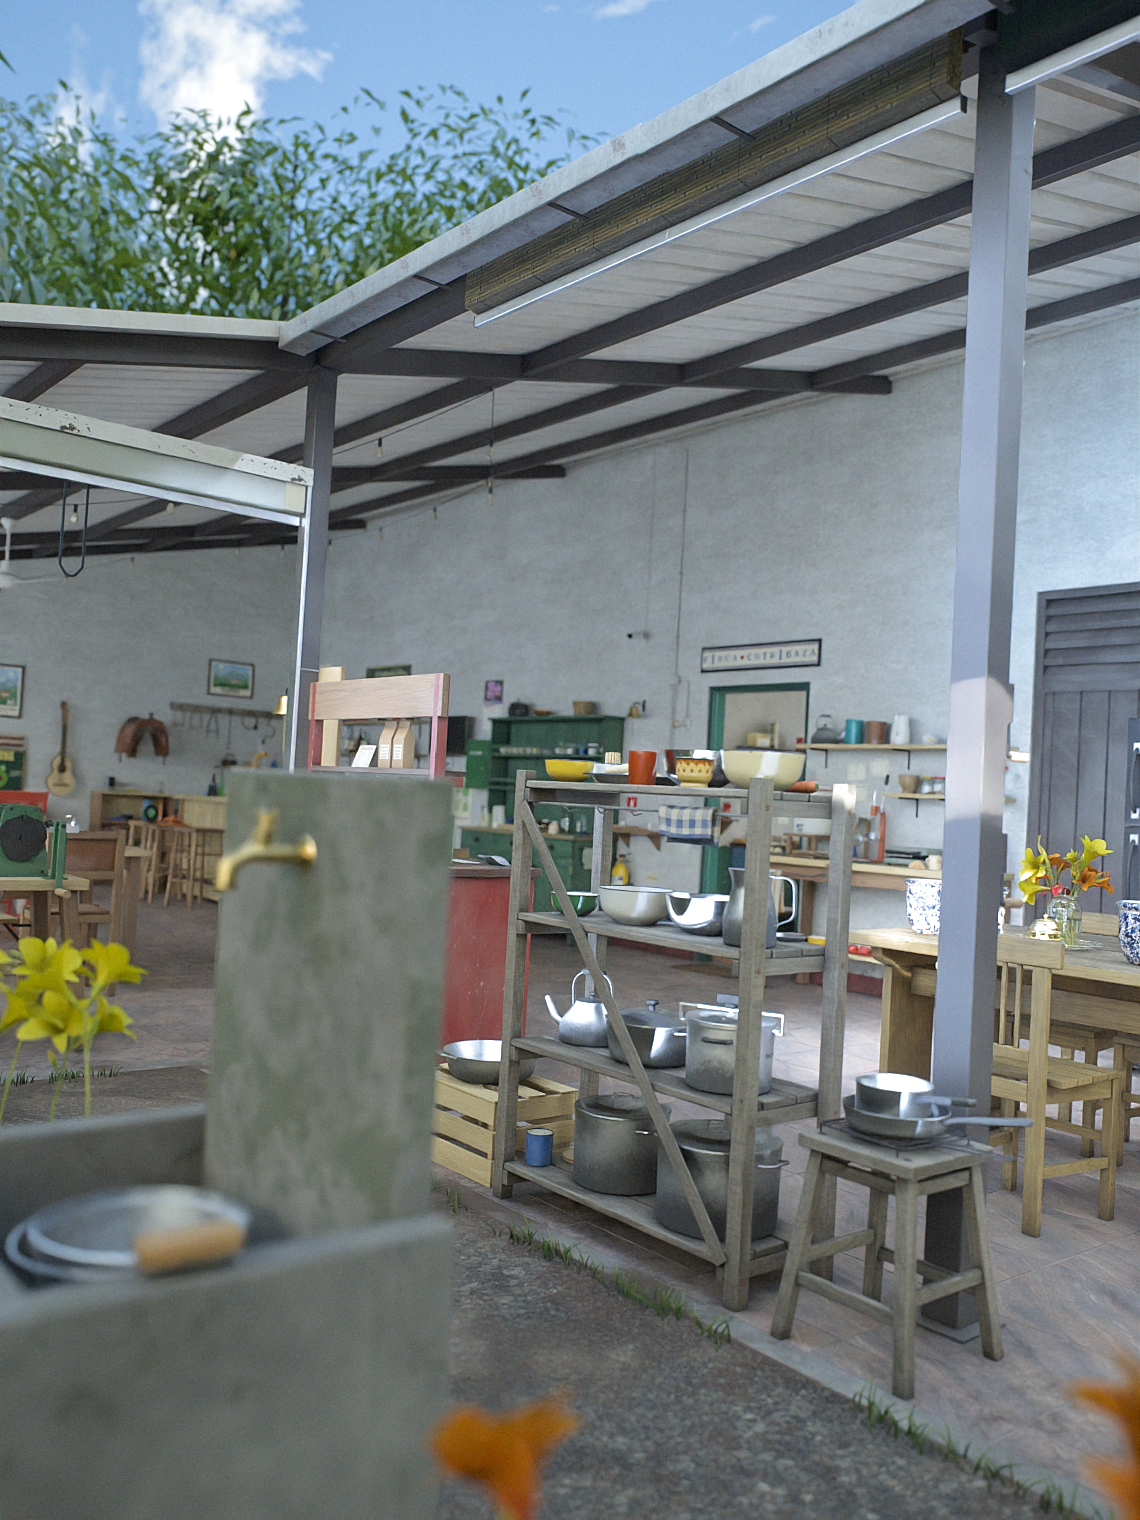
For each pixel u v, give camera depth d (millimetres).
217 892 8107
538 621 11303
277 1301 1159
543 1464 2224
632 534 10387
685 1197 3121
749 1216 2964
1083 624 7300
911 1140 2717
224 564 14242
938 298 5852
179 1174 1645
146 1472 1082
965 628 2992
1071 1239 3593
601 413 8622
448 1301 1280
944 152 4134
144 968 7626
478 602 12060
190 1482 1107
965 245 5330
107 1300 1062
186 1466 1105
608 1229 3457
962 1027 2928
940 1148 2756
